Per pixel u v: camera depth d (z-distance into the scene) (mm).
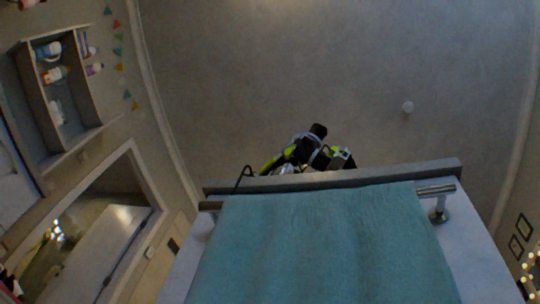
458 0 1892
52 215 895
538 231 2133
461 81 2215
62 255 1449
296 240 323
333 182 536
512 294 267
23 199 481
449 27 1998
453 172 537
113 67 1603
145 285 1605
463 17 1956
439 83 2221
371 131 2414
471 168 2656
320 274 261
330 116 2336
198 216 479
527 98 2270
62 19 1012
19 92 730
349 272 278
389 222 336
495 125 2427
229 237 316
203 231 440
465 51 2090
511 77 2197
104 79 1503
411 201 372
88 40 1295
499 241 2950
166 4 1797
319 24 1978
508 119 2401
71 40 1004
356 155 2524
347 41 2047
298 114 2318
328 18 1959
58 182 1000
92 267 1327
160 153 2233
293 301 241
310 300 235
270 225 351
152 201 2047
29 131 806
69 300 988
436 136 2460
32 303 869
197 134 2375
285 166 768
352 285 264
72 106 1175
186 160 2510
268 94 2224
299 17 1946
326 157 824
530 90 2216
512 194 2693
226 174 2595
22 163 501
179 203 2440
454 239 382
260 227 354
